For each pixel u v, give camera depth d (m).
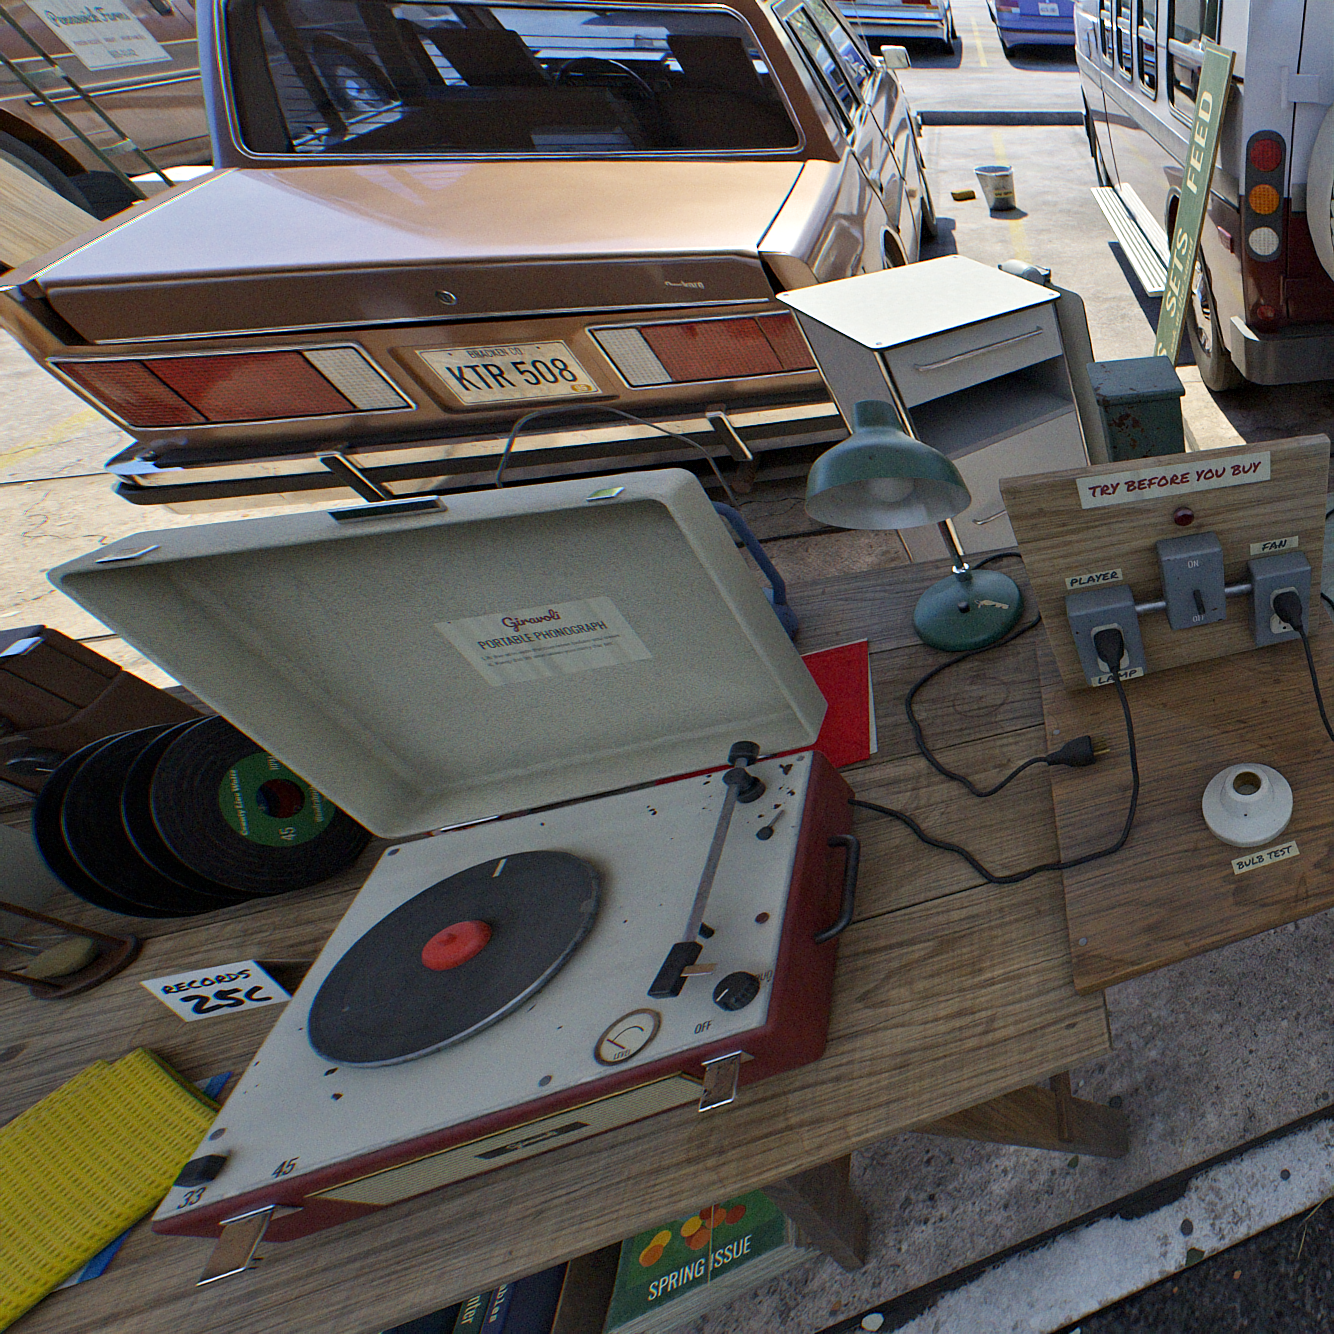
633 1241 0.953
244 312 1.588
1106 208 4.403
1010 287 1.614
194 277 1.538
